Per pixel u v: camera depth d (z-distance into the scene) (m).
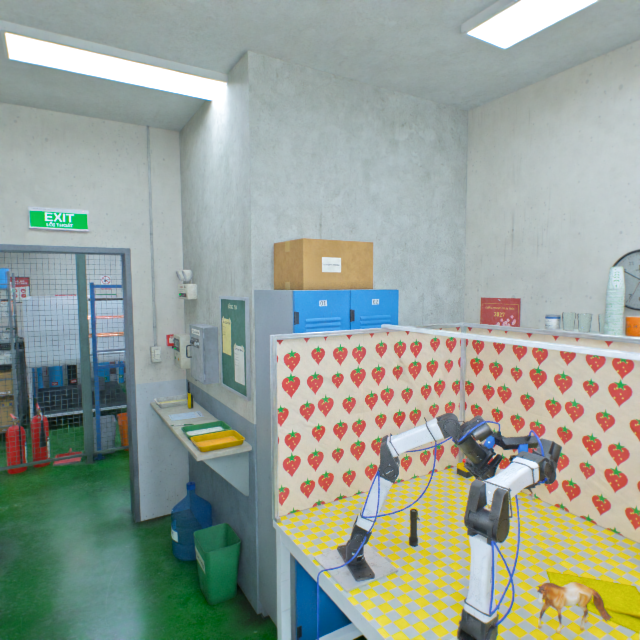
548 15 1.926
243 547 2.667
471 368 2.387
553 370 1.993
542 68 2.492
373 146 2.714
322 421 2.013
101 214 3.252
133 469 3.476
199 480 3.432
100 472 4.459
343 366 2.050
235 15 1.988
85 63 2.321
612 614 1.355
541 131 2.651
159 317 3.503
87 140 3.177
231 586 2.639
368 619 1.343
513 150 2.814
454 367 2.406
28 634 2.389
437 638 1.270
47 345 5.634
